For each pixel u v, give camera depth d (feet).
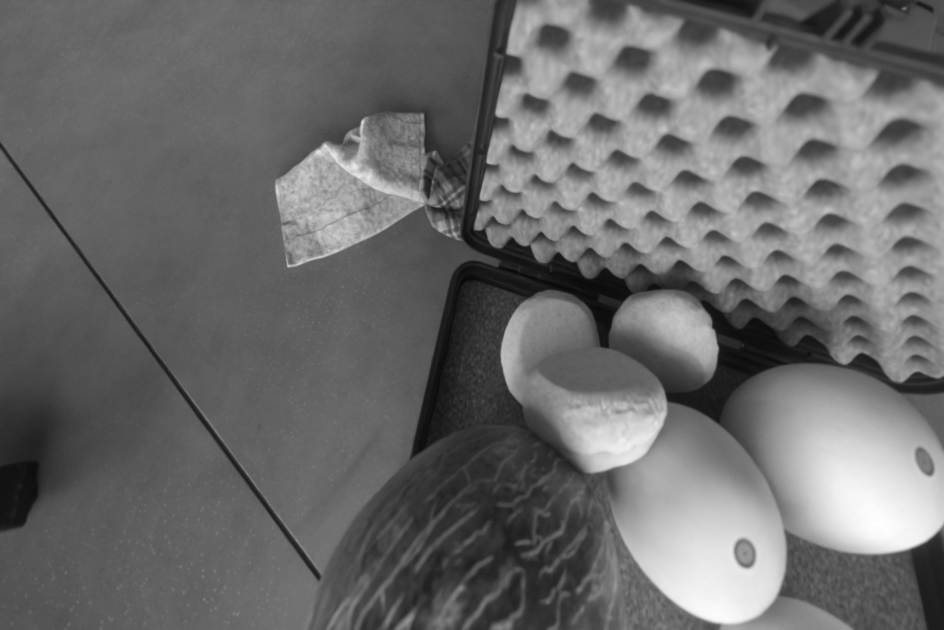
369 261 2.039
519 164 1.180
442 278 2.015
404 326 1.911
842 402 0.976
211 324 1.884
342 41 2.670
